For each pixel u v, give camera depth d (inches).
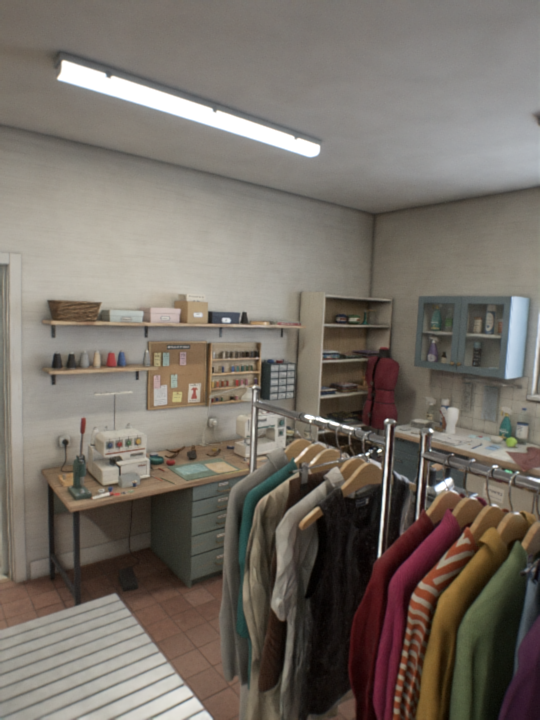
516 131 99.21
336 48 71.48
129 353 132.14
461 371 148.60
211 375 147.16
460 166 124.71
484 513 34.82
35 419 118.41
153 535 137.47
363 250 187.40
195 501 118.72
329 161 126.28
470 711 27.32
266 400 164.41
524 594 30.99
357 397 192.33
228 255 148.95
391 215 182.92
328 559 42.36
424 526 36.10
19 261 112.11
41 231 114.86
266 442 141.64
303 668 42.84
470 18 62.04
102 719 43.88
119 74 80.76
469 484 134.68
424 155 117.79
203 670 92.77
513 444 136.77
